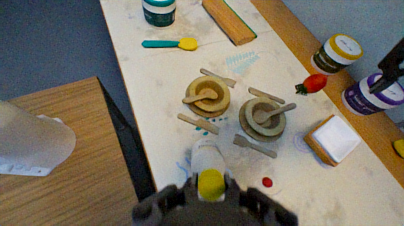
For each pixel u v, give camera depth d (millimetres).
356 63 584
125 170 524
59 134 480
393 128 525
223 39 588
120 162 532
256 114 448
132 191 502
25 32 1498
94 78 649
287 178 405
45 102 580
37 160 437
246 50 581
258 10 700
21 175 479
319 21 650
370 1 507
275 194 385
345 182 423
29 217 441
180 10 623
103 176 508
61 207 460
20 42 1445
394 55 252
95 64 1460
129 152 1183
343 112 524
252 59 566
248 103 443
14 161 417
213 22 621
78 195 478
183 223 83
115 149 547
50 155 463
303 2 683
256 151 424
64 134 502
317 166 430
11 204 447
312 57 601
